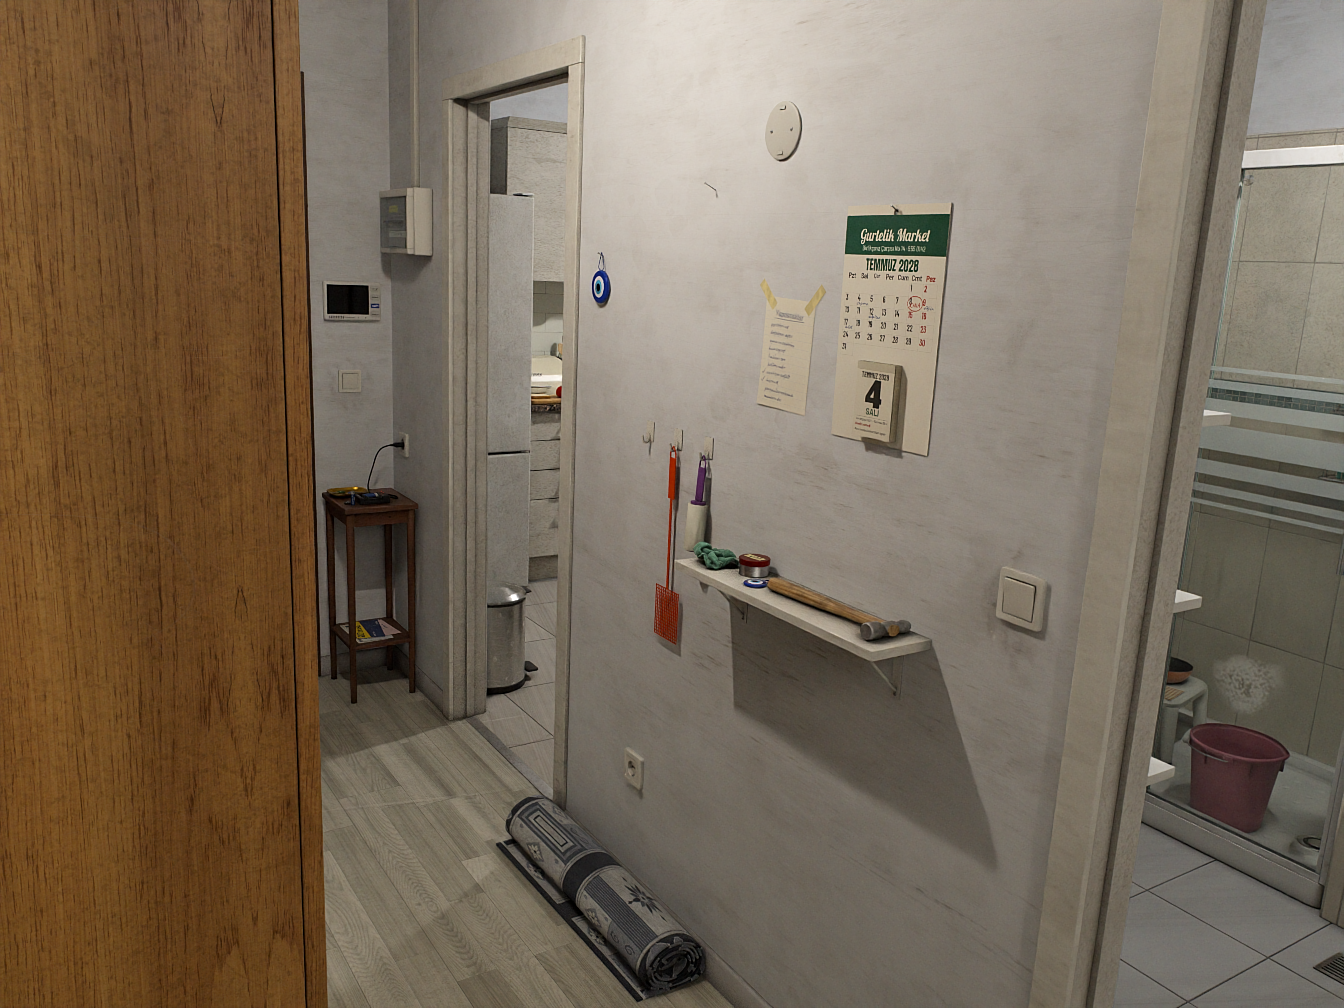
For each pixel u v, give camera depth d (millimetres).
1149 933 2727
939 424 1746
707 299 2268
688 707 2463
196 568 791
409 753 3519
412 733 3666
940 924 1837
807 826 2126
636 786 2678
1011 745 1674
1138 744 1557
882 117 1797
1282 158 2779
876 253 1830
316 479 3968
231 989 873
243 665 824
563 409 2840
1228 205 1422
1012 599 1638
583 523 2828
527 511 5147
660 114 2361
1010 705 1669
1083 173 1484
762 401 2132
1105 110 1448
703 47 2207
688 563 2189
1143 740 1562
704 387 2304
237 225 757
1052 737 1607
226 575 803
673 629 2465
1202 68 1325
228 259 759
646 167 2427
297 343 797
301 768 868
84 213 706
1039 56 1529
